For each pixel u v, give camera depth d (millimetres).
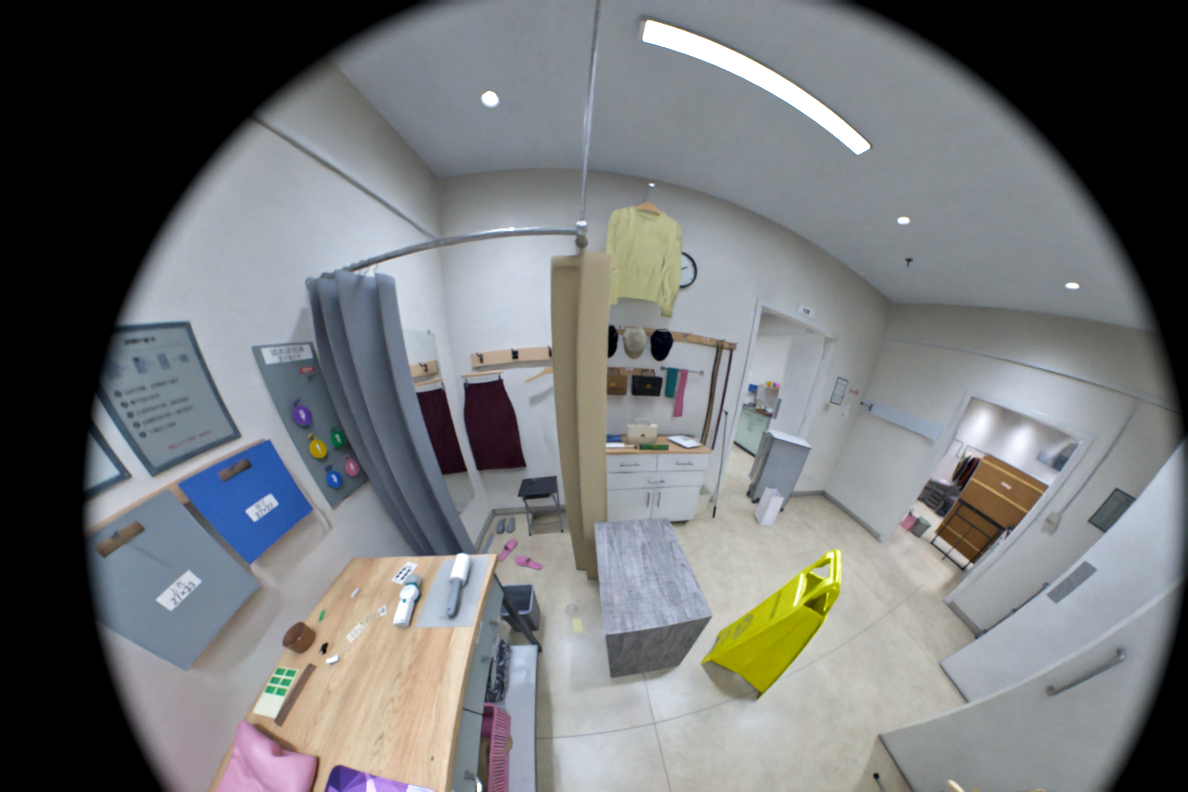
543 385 1589
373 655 354
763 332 3680
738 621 1126
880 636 1181
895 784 434
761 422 3674
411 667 368
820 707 880
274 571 272
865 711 796
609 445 1737
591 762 726
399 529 839
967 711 324
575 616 1387
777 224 1014
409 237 553
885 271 1010
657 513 2076
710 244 1125
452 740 277
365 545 654
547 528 2077
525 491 1740
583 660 1154
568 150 539
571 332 732
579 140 480
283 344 235
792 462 2231
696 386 1828
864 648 1130
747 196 817
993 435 1870
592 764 719
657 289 1137
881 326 1584
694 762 737
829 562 668
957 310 836
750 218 993
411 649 402
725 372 1786
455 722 308
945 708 627
